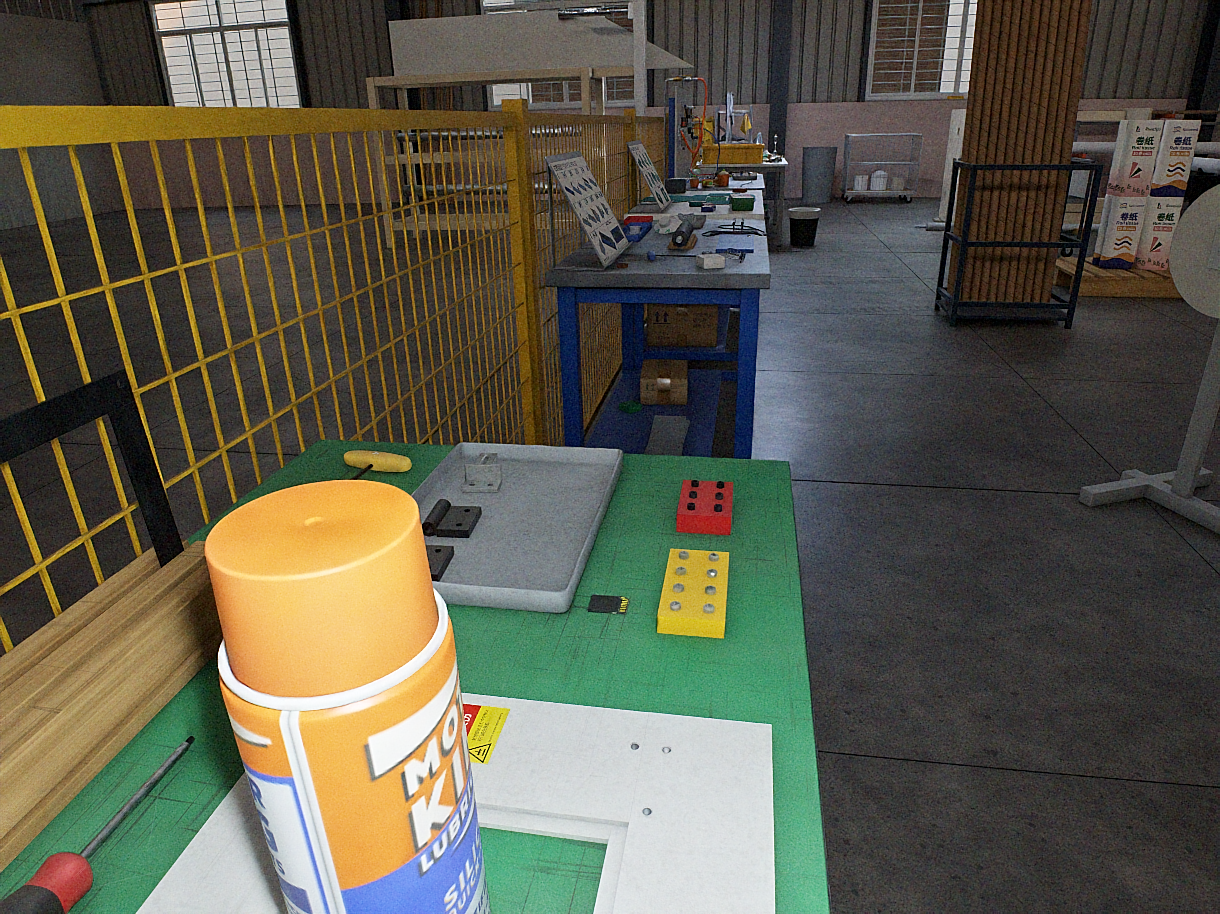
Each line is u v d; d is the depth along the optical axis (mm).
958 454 2864
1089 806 1386
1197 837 1313
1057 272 5588
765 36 11645
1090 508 2444
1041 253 4600
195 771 481
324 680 244
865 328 4597
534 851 423
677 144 4546
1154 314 4774
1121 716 1593
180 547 640
